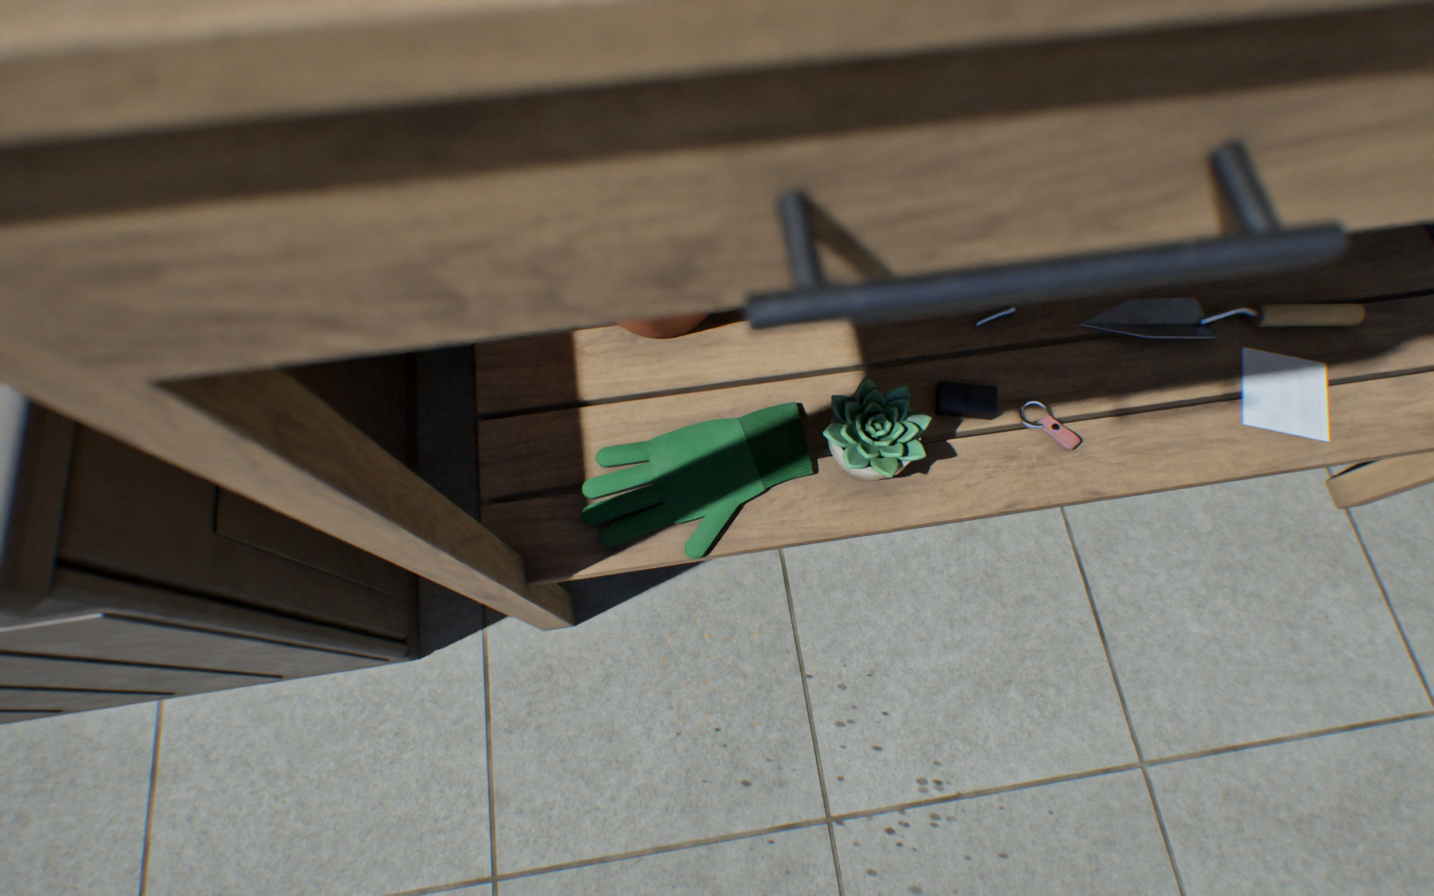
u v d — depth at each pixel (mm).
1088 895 844
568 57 138
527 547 722
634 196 187
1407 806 882
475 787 868
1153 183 217
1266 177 223
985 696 915
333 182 168
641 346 798
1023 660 930
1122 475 760
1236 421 783
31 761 867
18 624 463
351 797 862
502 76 139
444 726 890
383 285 206
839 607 948
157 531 501
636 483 734
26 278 181
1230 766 893
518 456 753
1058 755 893
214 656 655
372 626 798
